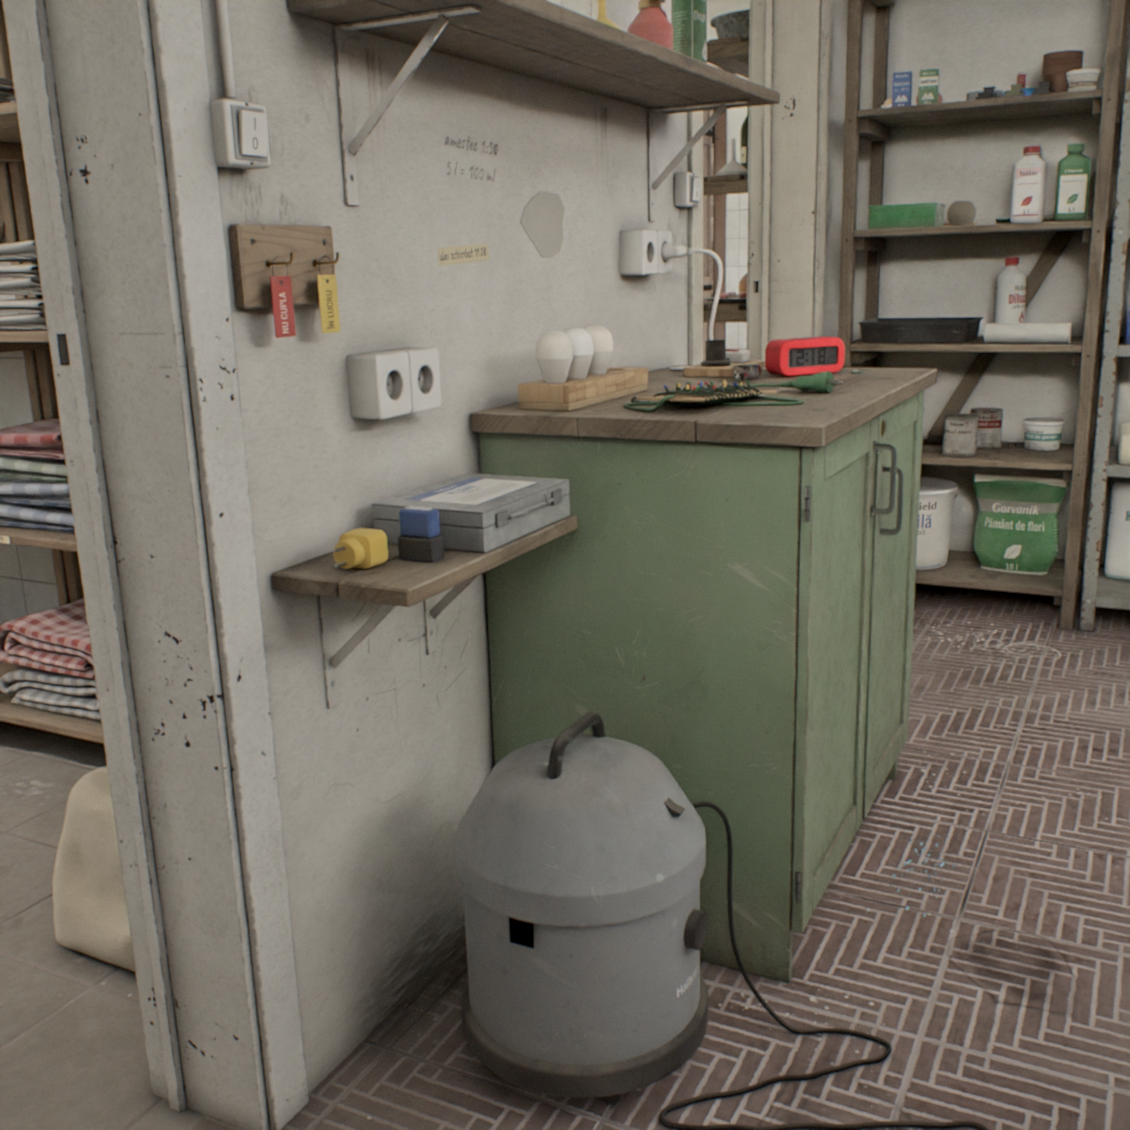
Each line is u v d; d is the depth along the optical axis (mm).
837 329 3789
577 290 2103
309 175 1430
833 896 2048
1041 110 3369
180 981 1516
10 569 3198
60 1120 1556
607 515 1757
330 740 1567
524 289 1930
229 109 1255
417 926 1806
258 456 1392
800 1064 1623
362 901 1667
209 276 1280
